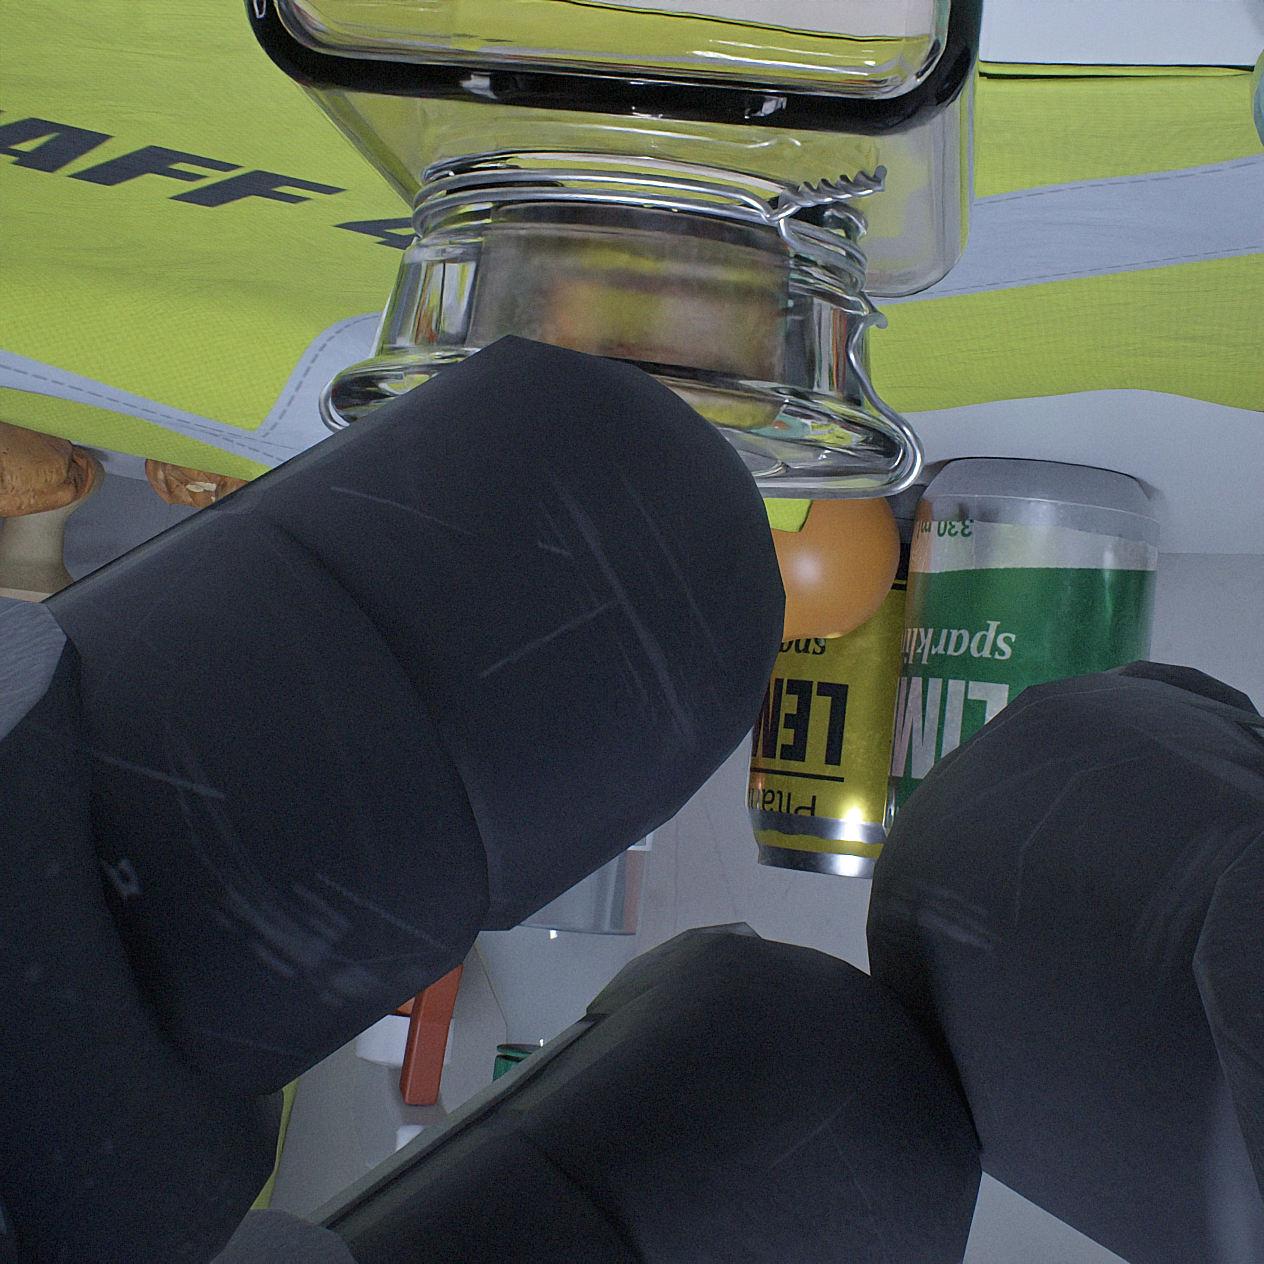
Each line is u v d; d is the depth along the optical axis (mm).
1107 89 320
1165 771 89
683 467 79
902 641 714
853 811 766
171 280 546
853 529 723
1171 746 90
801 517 645
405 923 74
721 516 79
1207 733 91
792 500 642
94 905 69
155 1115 71
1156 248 409
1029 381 551
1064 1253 912
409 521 75
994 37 314
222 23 338
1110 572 688
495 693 74
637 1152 84
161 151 421
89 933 69
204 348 580
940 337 512
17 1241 69
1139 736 91
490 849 76
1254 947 78
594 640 76
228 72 363
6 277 557
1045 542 685
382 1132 1011
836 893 1023
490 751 74
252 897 71
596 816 78
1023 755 92
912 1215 87
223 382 587
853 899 1015
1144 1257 86
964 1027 90
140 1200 70
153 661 72
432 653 74
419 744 73
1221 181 355
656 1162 84
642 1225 83
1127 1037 83
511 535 75
